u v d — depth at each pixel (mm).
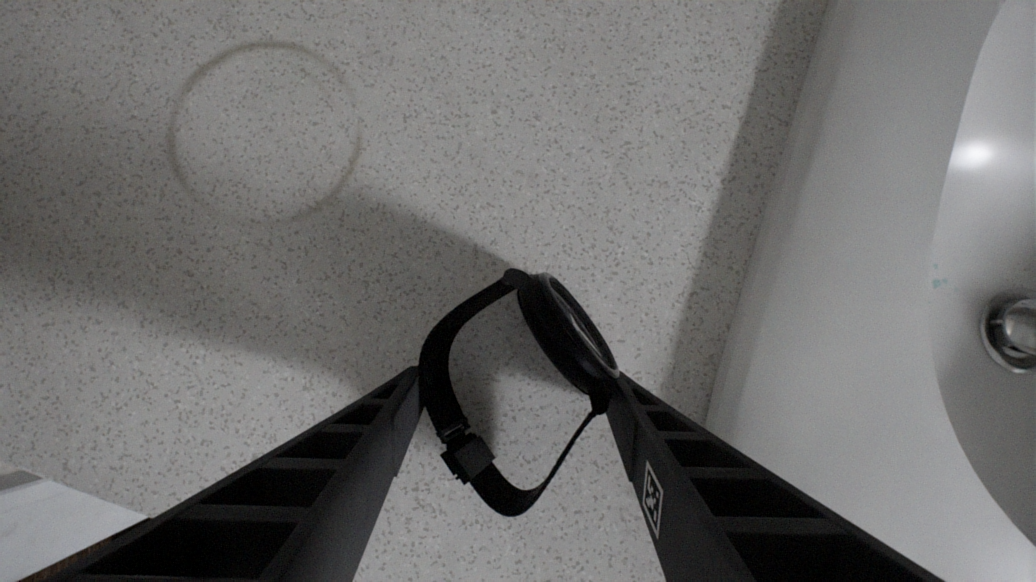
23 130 165
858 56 161
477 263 164
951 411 292
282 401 158
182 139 166
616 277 164
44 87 167
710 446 104
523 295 126
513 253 164
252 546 75
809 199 156
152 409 157
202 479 155
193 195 164
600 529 156
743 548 74
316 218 164
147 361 159
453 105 169
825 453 148
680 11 174
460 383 160
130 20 170
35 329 159
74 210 163
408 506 156
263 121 167
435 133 168
